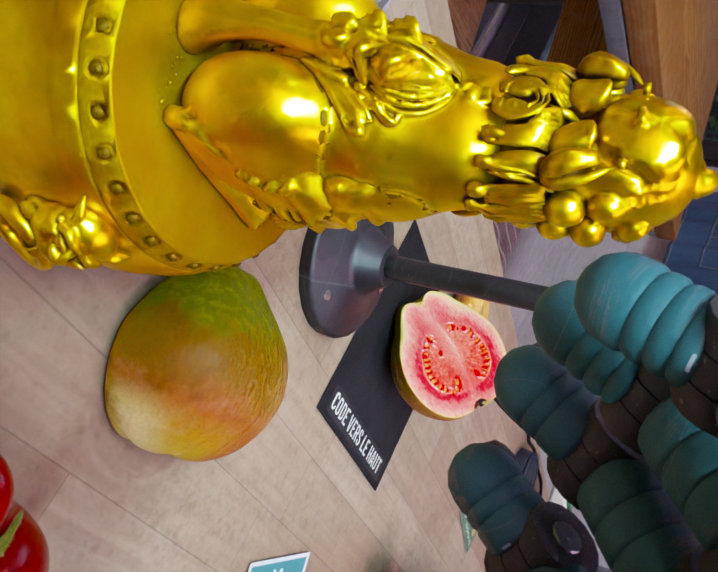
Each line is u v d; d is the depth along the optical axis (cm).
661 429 10.0
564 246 227.8
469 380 50.4
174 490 34.7
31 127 18.8
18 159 19.5
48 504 28.2
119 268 23.2
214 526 38.2
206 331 29.2
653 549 10.7
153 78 19.2
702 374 8.2
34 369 26.3
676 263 197.3
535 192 17.5
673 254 199.1
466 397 49.8
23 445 26.6
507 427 86.0
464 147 18.0
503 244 206.3
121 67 18.2
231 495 38.9
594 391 11.2
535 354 12.9
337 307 42.0
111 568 32.0
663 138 16.3
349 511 52.4
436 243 55.7
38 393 26.7
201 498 36.7
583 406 12.3
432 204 19.1
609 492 11.5
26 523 21.0
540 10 299.9
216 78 18.5
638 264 8.9
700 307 8.4
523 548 12.6
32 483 27.3
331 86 18.4
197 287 30.5
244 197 22.3
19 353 25.6
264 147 18.7
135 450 31.8
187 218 21.4
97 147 18.7
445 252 57.7
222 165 20.3
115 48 17.9
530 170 17.2
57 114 18.5
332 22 18.0
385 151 18.5
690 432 9.7
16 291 25.0
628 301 8.7
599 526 11.5
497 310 72.8
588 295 9.1
